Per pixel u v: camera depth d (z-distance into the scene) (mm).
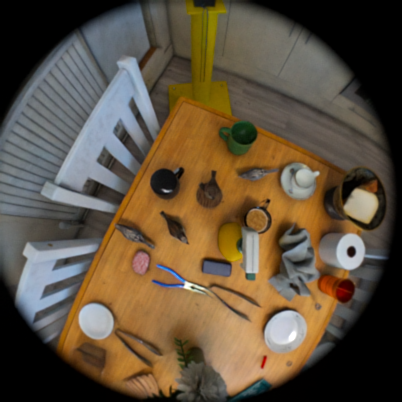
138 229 603
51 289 1278
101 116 432
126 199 624
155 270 581
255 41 1168
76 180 440
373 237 1301
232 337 543
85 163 448
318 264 575
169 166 637
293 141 1441
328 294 507
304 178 599
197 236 597
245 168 631
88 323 549
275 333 536
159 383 518
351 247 512
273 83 1463
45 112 650
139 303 565
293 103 1500
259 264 579
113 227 609
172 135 655
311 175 567
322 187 617
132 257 589
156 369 528
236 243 382
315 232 592
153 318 557
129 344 543
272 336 534
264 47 1184
